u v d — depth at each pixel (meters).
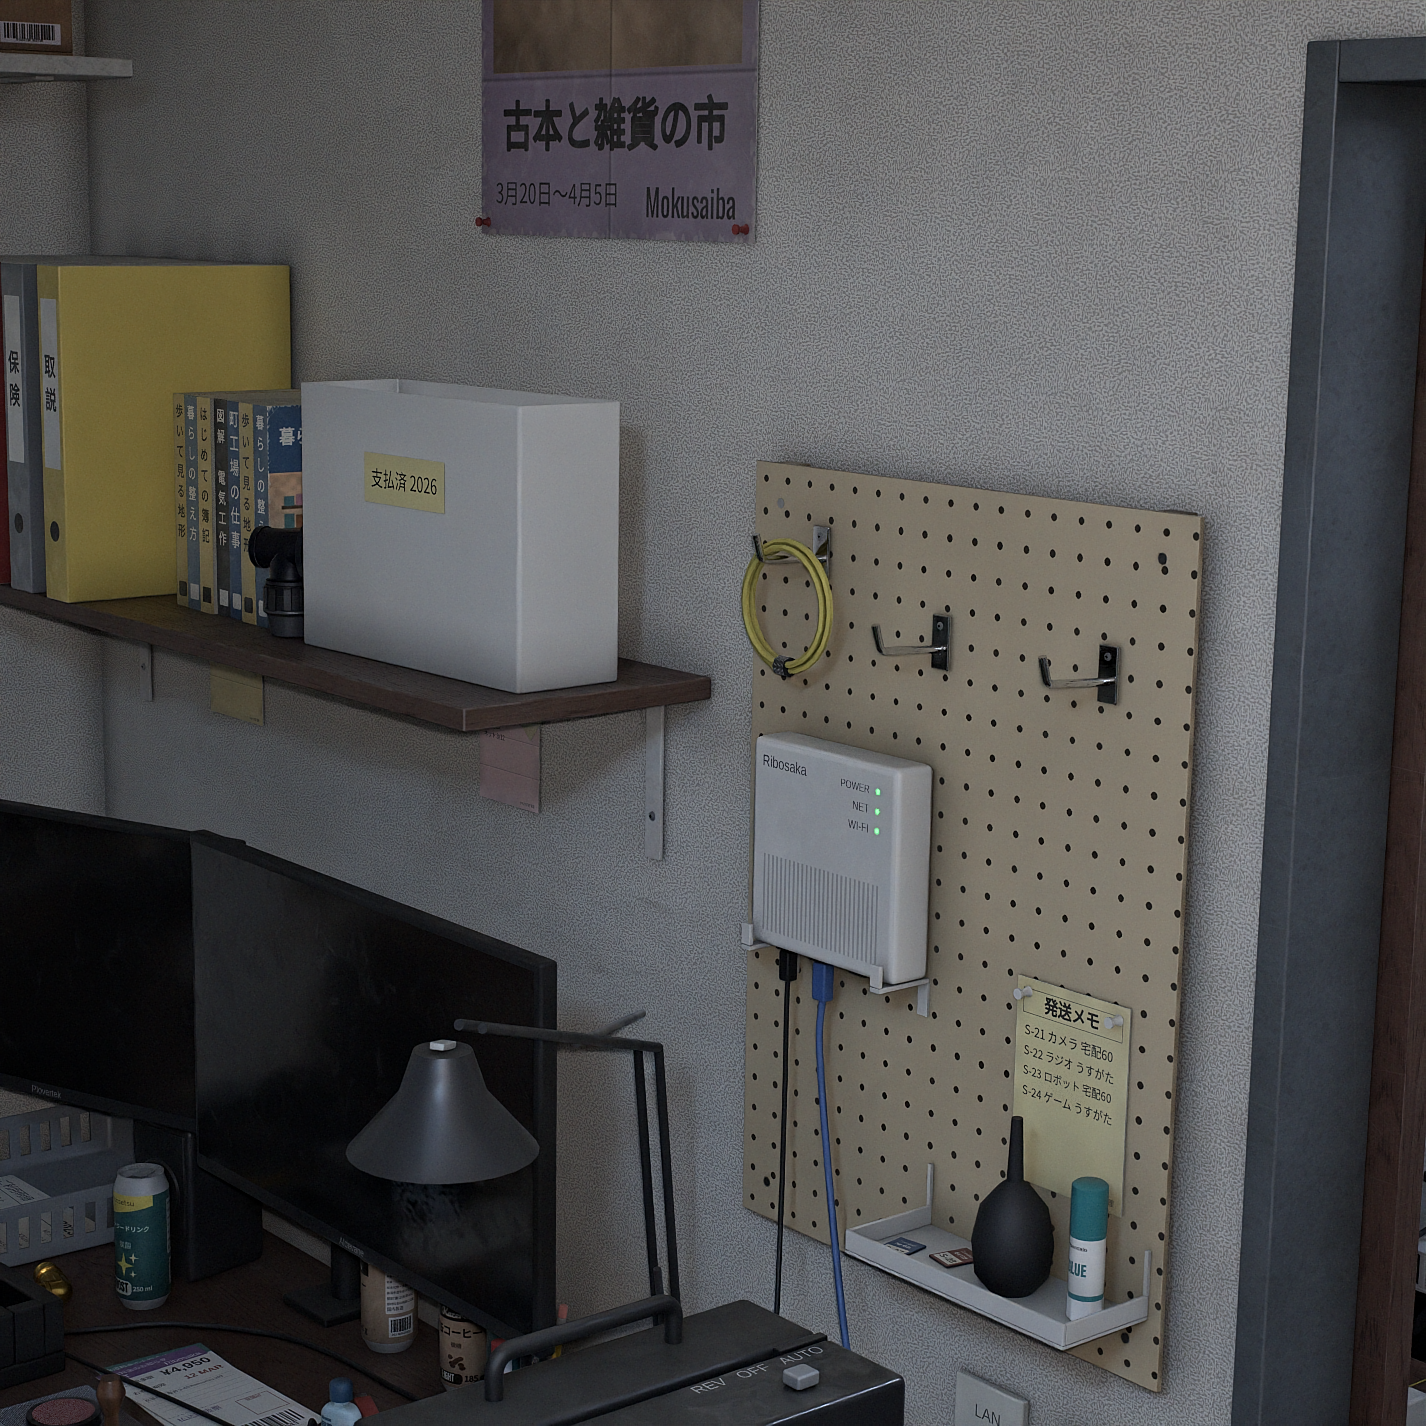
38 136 2.868
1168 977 1.813
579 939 2.364
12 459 2.568
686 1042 2.262
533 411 2.058
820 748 2.009
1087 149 1.816
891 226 1.969
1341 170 1.660
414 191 2.436
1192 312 1.762
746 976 2.191
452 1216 2.196
